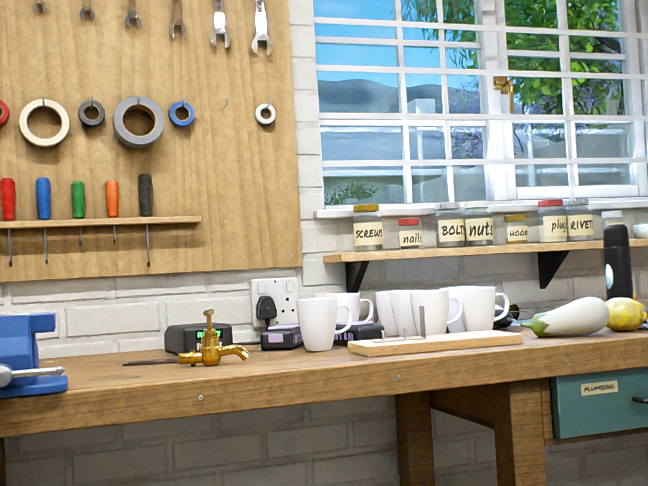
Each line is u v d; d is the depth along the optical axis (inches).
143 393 48.76
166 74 74.48
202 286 75.36
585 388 59.75
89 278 72.22
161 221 72.07
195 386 49.76
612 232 74.42
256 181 76.64
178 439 73.93
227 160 75.86
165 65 74.50
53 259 70.52
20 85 70.42
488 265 84.95
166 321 74.15
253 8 77.45
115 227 72.32
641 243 84.08
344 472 78.76
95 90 72.40
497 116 88.27
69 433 70.99
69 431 71.00
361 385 53.17
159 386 49.08
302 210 78.83
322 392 52.31
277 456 76.75
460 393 72.07
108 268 71.94
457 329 71.50
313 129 79.63
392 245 81.63
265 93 77.37
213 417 75.04
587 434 59.63
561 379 59.17
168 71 74.56
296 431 77.46
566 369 58.16
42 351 70.65
